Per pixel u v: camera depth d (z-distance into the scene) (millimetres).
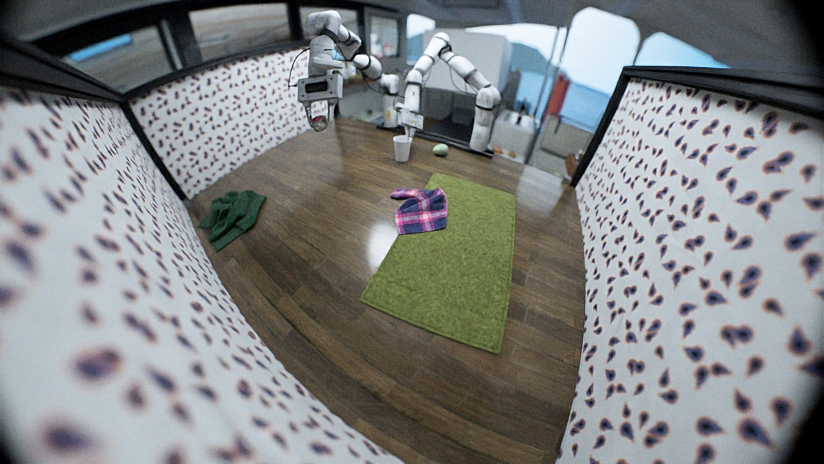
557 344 372
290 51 917
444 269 540
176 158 668
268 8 1287
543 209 718
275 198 773
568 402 271
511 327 420
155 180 453
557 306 442
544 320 421
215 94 705
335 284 513
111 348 53
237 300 458
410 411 307
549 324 411
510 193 786
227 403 123
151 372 73
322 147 1097
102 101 190
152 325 111
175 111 572
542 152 1833
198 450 55
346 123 1385
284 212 711
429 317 448
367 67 807
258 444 102
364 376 357
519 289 490
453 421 287
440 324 435
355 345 405
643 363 168
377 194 774
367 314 458
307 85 468
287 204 743
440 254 575
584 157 726
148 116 471
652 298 212
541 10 1300
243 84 805
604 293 370
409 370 367
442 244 600
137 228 191
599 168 613
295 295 485
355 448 207
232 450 76
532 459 205
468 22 2686
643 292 241
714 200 120
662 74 214
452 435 267
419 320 444
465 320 439
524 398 301
